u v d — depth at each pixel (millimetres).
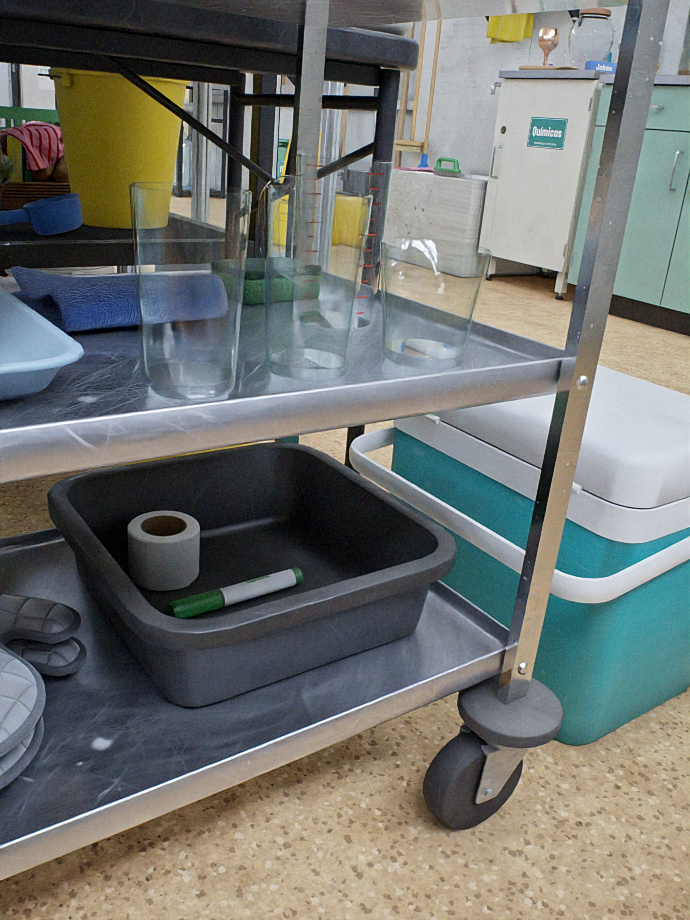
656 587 799
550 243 3341
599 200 542
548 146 3268
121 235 1404
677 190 2800
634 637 814
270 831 715
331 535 846
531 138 3333
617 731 877
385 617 682
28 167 1669
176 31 775
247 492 874
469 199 3599
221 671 597
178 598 742
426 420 937
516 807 764
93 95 1358
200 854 686
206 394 493
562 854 716
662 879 697
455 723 871
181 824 714
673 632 865
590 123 3105
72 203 1313
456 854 708
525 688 708
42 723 558
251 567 805
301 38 795
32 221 1312
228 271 749
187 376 524
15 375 430
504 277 3860
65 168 1749
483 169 4241
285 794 758
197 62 836
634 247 2980
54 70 1369
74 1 714
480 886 678
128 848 685
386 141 984
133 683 631
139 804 513
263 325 674
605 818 759
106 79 1344
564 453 613
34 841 475
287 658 633
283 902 649
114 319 599
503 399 572
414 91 4669
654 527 747
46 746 560
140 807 514
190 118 1040
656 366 2452
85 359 542
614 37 3476
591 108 3076
